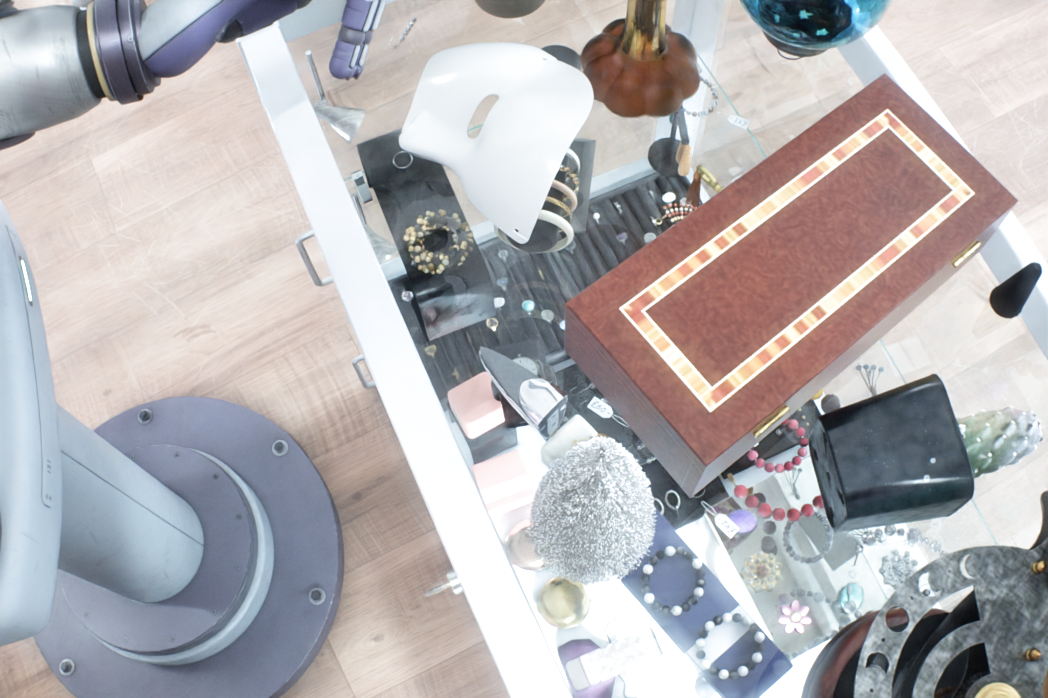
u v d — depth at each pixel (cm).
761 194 65.8
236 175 183.6
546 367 96.2
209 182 183.3
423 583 154.4
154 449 149.1
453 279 94.6
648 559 89.4
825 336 61.8
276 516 154.3
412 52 192.8
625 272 63.9
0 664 150.7
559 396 63.6
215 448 158.8
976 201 65.1
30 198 184.1
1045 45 190.2
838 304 62.6
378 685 148.6
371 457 162.3
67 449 101.0
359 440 163.5
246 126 187.8
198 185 183.2
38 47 50.5
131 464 122.6
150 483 126.8
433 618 152.3
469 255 94.9
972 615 50.9
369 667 149.7
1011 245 73.0
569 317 64.4
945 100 185.2
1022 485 156.2
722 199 65.7
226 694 144.0
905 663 53.7
